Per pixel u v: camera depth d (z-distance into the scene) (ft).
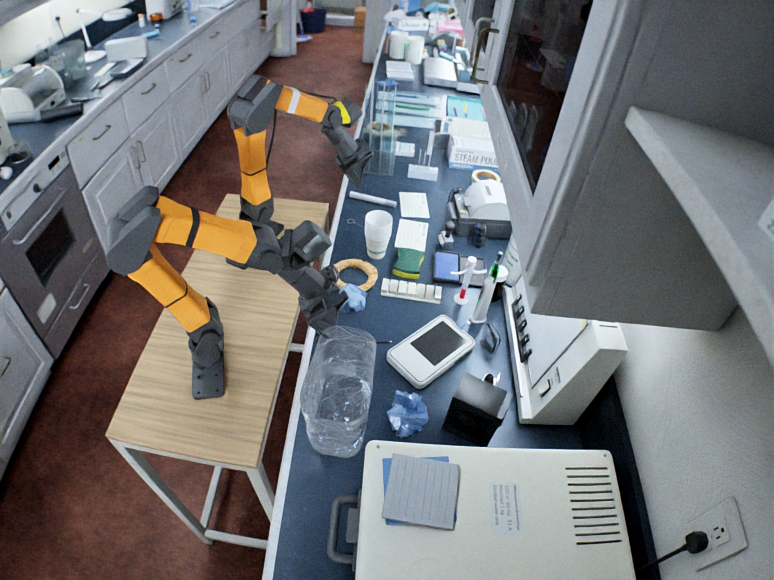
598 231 1.525
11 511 4.326
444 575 1.908
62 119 5.461
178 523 4.771
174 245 7.944
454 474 2.230
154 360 3.110
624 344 2.536
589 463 2.375
